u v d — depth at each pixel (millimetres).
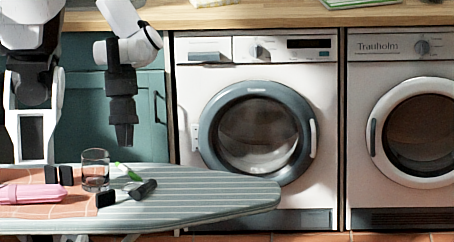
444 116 5215
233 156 4938
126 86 3448
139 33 3719
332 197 4915
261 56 4693
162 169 3505
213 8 4722
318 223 4966
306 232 5005
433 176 4826
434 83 4669
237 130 5283
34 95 3980
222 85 4749
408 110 5218
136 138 4830
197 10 4707
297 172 4831
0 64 4723
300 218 4963
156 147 4832
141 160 4865
